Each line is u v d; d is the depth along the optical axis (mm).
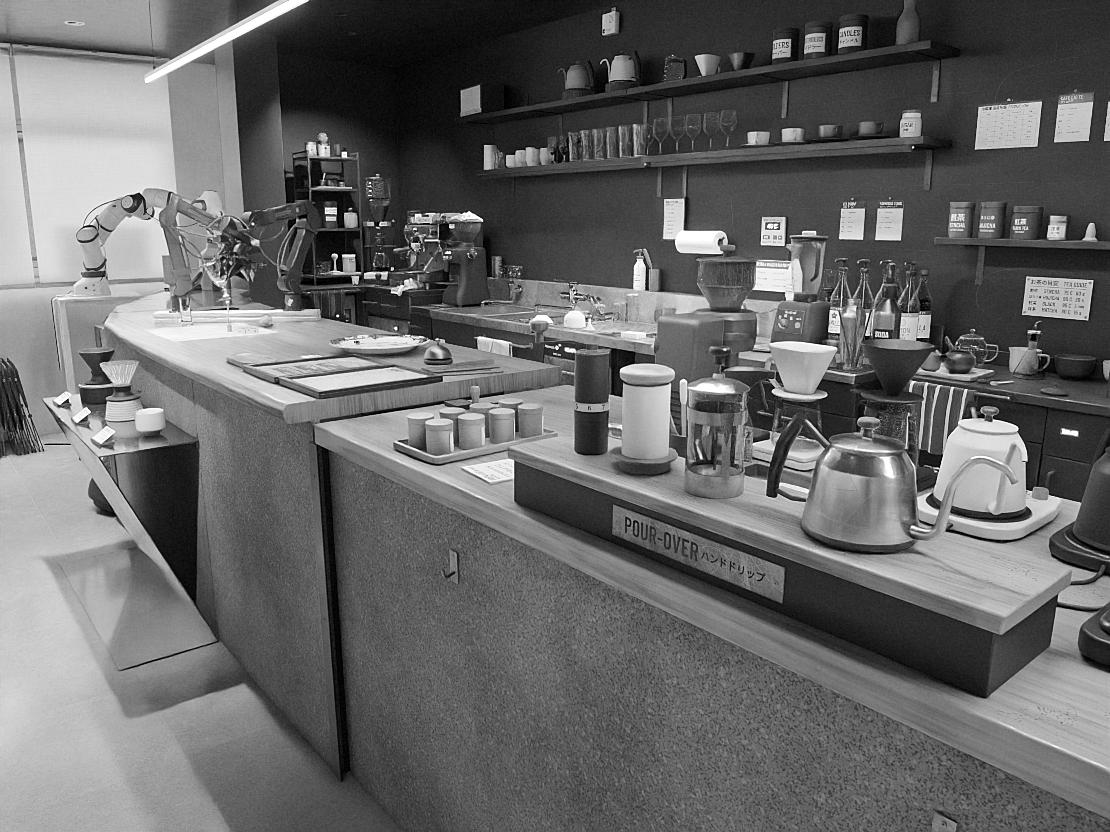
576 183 4505
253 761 2097
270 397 1872
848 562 858
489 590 1418
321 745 2099
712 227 3832
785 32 3217
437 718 1639
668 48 3876
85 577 3175
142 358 2984
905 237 3124
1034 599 779
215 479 2479
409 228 5221
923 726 787
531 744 1386
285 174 5441
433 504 1526
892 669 821
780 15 3393
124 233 5382
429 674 1638
